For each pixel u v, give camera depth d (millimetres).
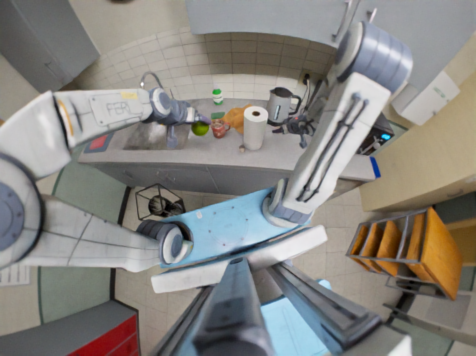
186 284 294
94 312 710
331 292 123
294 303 187
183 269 346
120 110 142
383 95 104
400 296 1000
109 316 775
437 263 389
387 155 1139
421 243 529
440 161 510
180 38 522
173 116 275
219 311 85
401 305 885
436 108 396
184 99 977
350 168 746
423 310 470
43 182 517
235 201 453
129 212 1557
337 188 938
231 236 414
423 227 574
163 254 265
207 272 307
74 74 371
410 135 801
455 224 768
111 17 291
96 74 603
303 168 229
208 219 433
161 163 788
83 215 103
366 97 117
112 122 132
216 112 864
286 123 505
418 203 984
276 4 229
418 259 489
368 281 1182
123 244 166
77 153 830
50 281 436
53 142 62
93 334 459
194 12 260
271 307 322
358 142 158
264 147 794
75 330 377
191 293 1237
